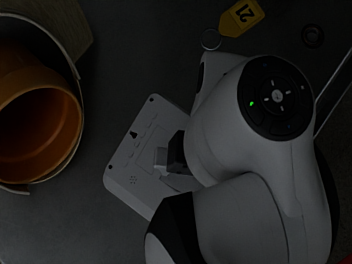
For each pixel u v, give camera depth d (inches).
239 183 23.14
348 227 68.00
